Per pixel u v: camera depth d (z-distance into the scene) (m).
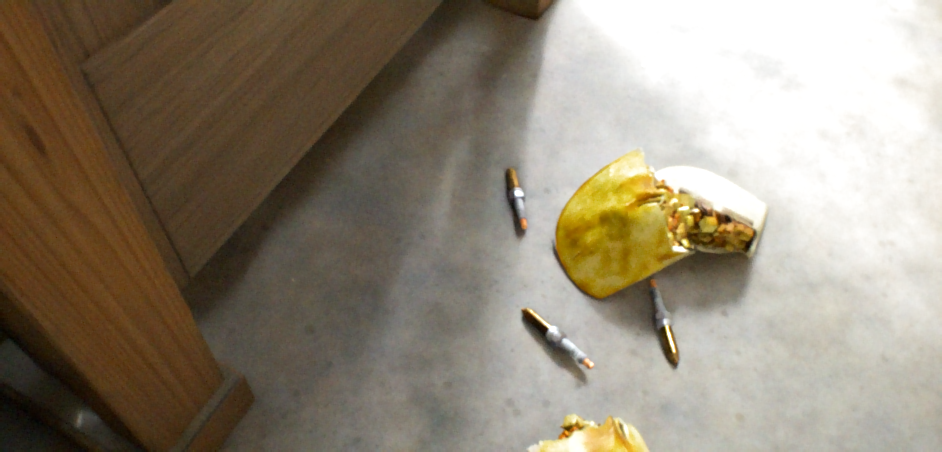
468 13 0.850
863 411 0.568
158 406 0.434
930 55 0.851
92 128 0.296
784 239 0.669
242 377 0.510
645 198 0.587
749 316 0.616
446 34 0.824
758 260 0.653
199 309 0.591
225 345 0.572
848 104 0.789
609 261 0.602
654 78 0.797
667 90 0.786
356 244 0.639
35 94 0.263
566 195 0.687
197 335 0.443
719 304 0.622
